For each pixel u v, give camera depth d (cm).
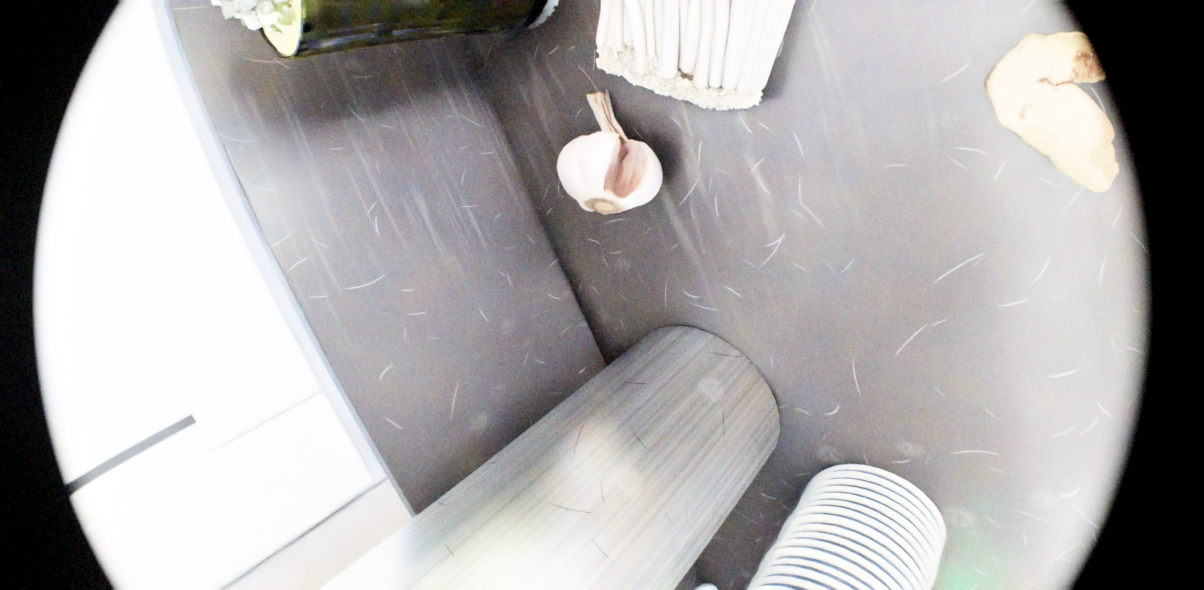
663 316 32.9
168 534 19.6
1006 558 22.9
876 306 22.9
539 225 36.7
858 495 25.5
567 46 28.6
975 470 22.5
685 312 31.4
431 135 31.7
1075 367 17.7
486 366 32.5
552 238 37.3
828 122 20.9
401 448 28.2
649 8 20.1
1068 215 16.0
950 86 17.1
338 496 25.0
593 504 20.9
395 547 19.5
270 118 25.3
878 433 25.6
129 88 20.1
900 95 18.5
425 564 18.2
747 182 24.8
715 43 18.8
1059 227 16.4
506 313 33.9
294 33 19.3
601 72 27.8
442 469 29.7
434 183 31.5
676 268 30.3
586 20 26.9
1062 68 13.9
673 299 31.6
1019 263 17.9
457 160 32.7
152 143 20.9
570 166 25.6
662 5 19.7
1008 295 18.7
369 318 27.9
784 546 24.9
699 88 20.2
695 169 26.5
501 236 34.4
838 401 26.6
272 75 25.5
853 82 19.5
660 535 21.6
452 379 30.8
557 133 32.2
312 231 26.3
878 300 22.7
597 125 29.7
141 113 20.5
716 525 25.2
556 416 25.9
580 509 20.6
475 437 31.4
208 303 22.1
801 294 25.4
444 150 32.2
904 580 21.3
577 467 22.1
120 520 18.2
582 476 21.8
